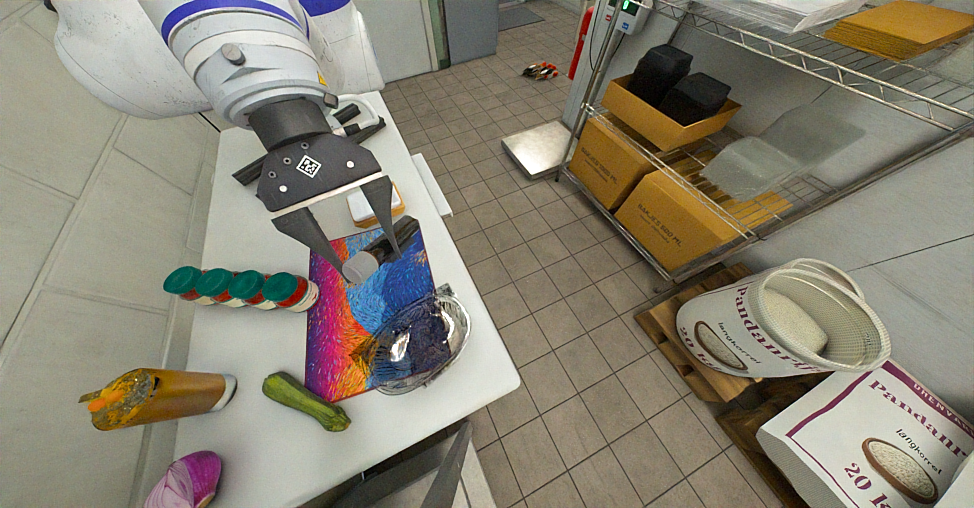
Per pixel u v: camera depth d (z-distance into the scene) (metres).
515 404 1.107
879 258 0.902
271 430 0.404
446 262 0.548
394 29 2.295
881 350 0.690
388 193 0.264
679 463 0.982
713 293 0.981
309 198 0.247
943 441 0.771
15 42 0.507
